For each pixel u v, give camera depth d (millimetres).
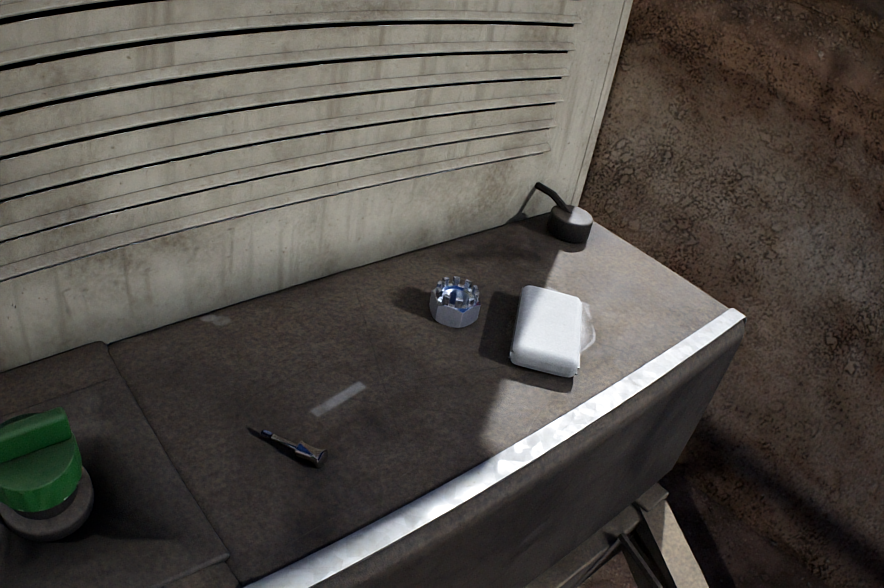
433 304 698
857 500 1408
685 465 1659
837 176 1517
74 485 406
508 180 878
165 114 514
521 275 797
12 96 417
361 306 697
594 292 793
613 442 644
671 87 1789
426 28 650
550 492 597
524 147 860
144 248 577
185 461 493
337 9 572
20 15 415
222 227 625
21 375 526
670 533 882
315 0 552
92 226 528
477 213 873
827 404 1535
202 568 419
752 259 1661
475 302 692
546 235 892
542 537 671
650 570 813
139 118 500
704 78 1709
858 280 1498
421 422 574
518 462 548
